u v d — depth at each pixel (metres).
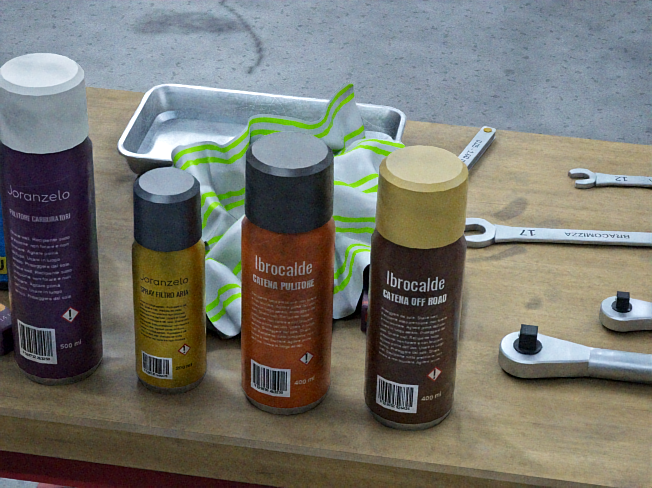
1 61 2.915
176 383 1.220
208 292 1.303
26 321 1.205
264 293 1.157
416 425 1.195
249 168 1.123
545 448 1.188
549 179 1.506
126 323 1.301
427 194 1.097
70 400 1.219
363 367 1.262
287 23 3.077
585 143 1.564
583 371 1.249
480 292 1.351
